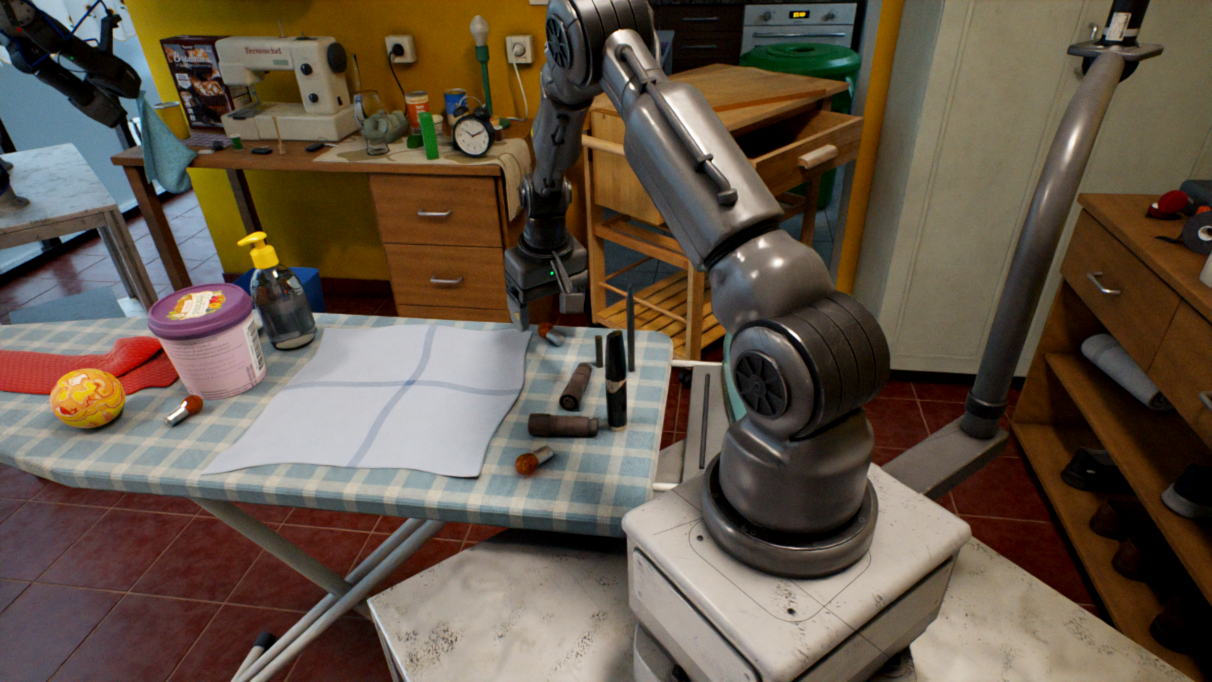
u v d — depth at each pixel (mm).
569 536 765
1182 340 1320
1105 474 1801
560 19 520
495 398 873
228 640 1613
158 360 962
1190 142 1819
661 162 482
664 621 549
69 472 787
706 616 495
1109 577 1601
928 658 633
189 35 2365
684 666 554
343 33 2450
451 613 686
